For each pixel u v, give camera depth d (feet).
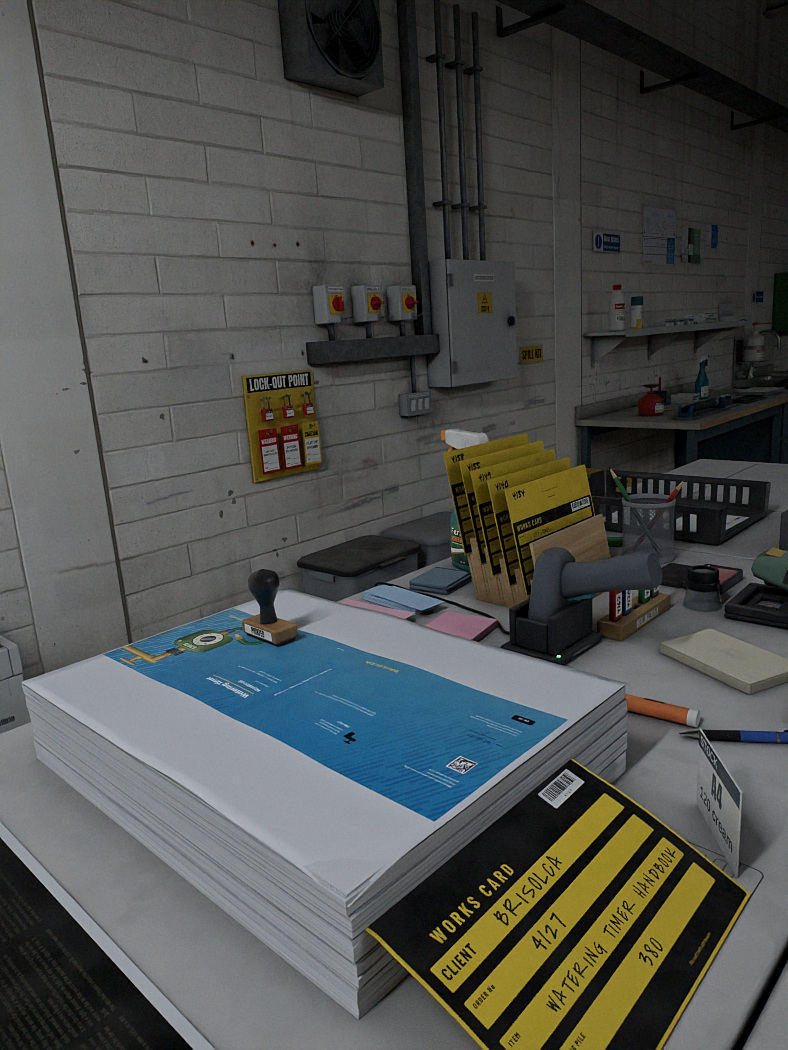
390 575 8.865
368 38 8.584
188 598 8.071
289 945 1.526
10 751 2.451
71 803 2.143
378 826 1.528
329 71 8.064
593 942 1.440
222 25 7.563
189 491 7.925
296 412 8.784
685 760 2.159
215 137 7.654
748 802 1.956
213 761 1.793
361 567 8.441
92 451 7.098
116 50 6.832
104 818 2.064
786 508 4.858
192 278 7.655
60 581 7.024
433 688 2.106
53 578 6.973
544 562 2.824
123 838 1.973
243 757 1.804
